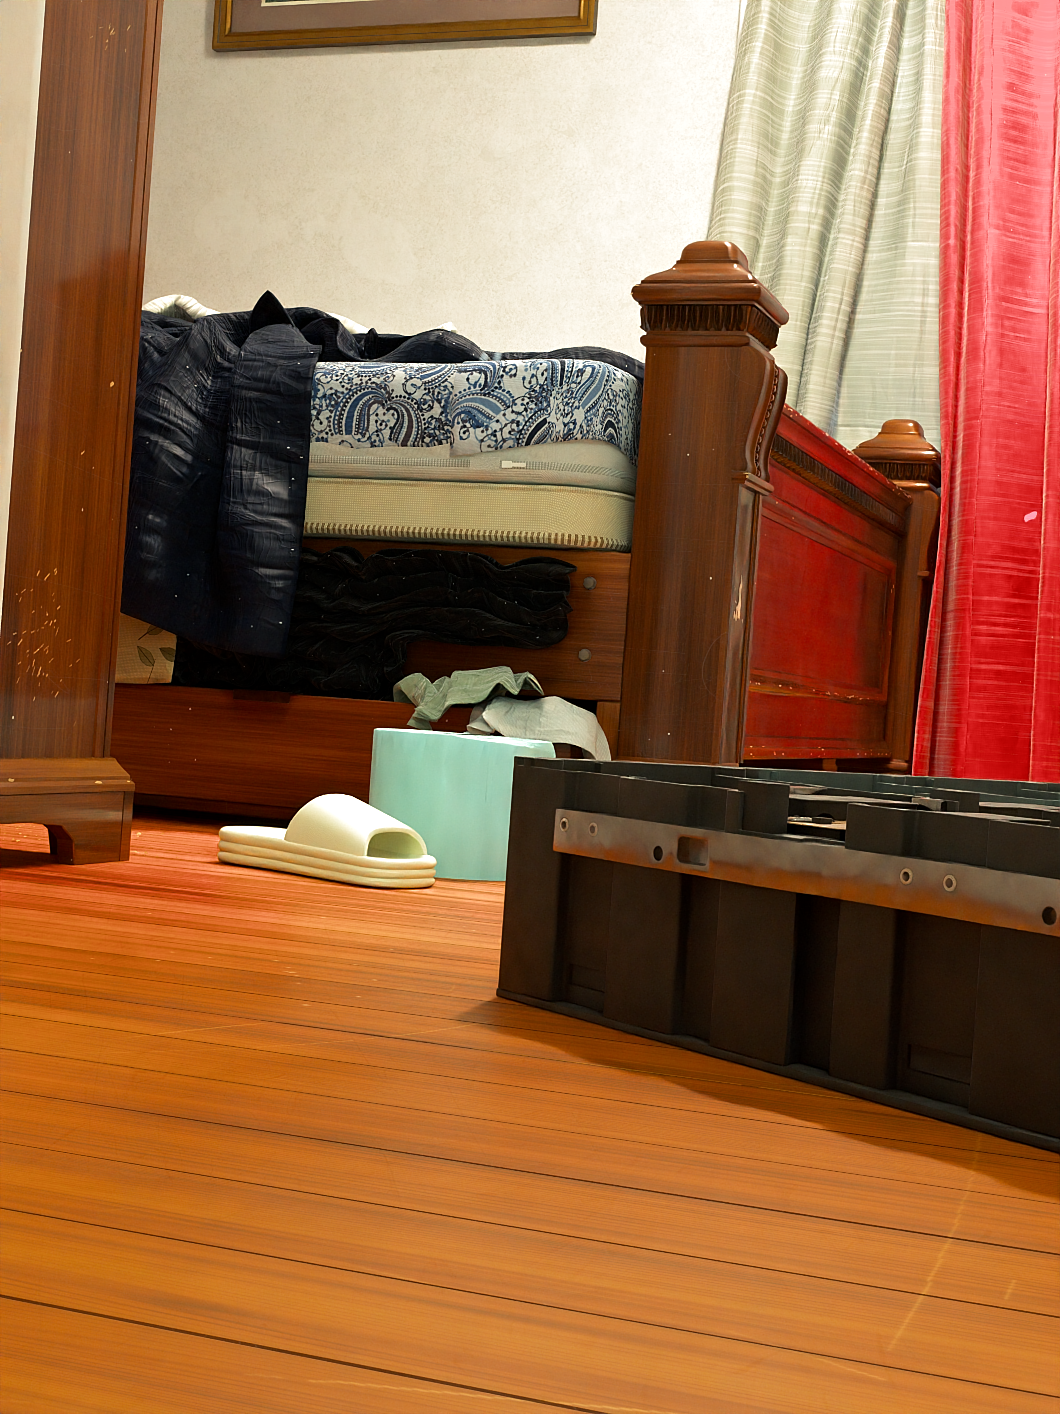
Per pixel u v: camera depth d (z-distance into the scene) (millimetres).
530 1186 808
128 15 2005
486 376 2537
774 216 4049
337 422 2608
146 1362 569
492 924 1736
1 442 1623
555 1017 1247
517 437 2522
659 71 4160
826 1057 1093
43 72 1877
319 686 2580
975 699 3756
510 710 2464
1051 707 3658
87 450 1990
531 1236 733
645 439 2499
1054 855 962
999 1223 803
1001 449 3760
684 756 2474
